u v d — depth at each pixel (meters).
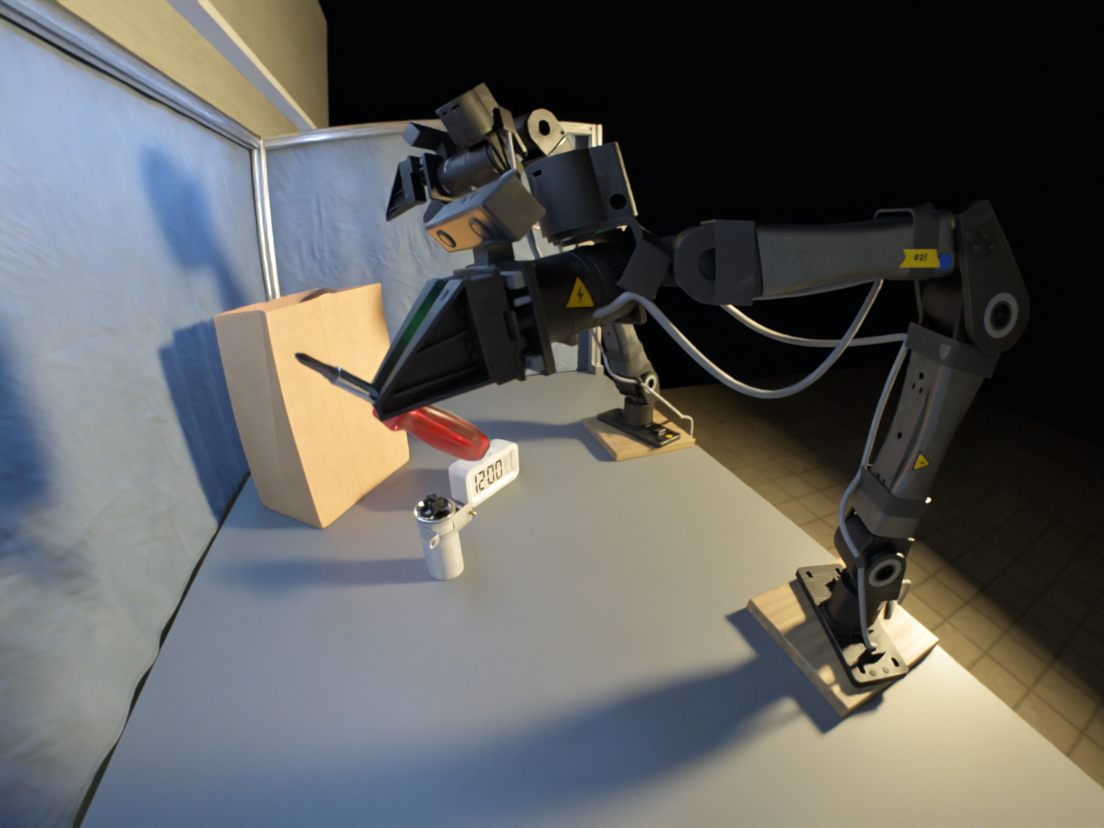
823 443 2.705
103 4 0.383
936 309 0.290
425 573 0.570
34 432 0.268
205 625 0.440
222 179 0.707
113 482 0.381
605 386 1.250
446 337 0.266
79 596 0.294
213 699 0.349
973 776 0.246
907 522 0.338
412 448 0.913
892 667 0.351
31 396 0.270
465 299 0.249
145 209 0.457
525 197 0.218
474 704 0.389
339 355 0.660
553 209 0.286
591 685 0.411
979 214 0.217
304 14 1.466
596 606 0.517
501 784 0.310
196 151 0.583
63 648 0.254
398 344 0.282
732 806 0.277
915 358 0.319
